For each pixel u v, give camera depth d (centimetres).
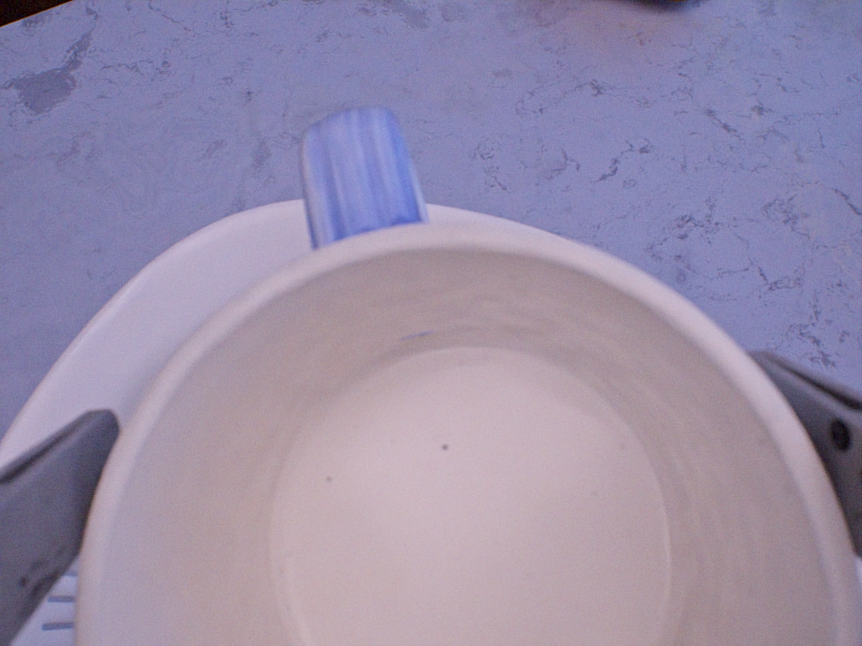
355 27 42.0
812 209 36.9
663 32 42.2
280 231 21.8
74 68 40.2
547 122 39.1
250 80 40.0
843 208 36.9
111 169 37.2
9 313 33.5
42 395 19.3
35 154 37.5
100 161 37.4
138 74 40.1
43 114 38.7
